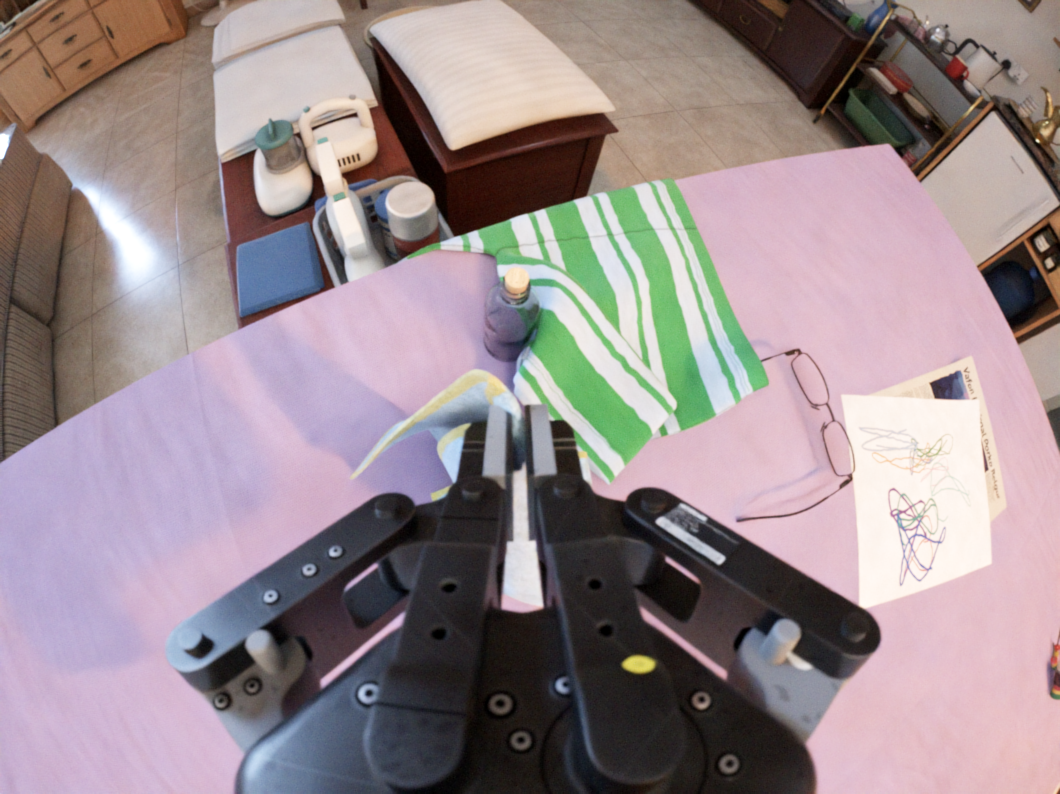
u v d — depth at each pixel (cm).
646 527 8.6
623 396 35.2
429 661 5.6
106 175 145.1
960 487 36.9
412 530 9.1
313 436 34.1
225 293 130.0
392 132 97.0
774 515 32.5
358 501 32.8
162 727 24.6
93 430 32.0
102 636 26.3
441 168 98.2
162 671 26.3
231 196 88.3
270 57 100.0
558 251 40.6
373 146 88.8
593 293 38.3
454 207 109.5
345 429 34.5
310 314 37.3
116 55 163.6
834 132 189.3
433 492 33.3
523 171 108.4
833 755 27.5
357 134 85.0
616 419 34.7
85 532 29.0
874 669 30.3
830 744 27.9
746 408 37.7
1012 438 40.1
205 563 29.9
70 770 20.3
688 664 5.9
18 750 19.1
